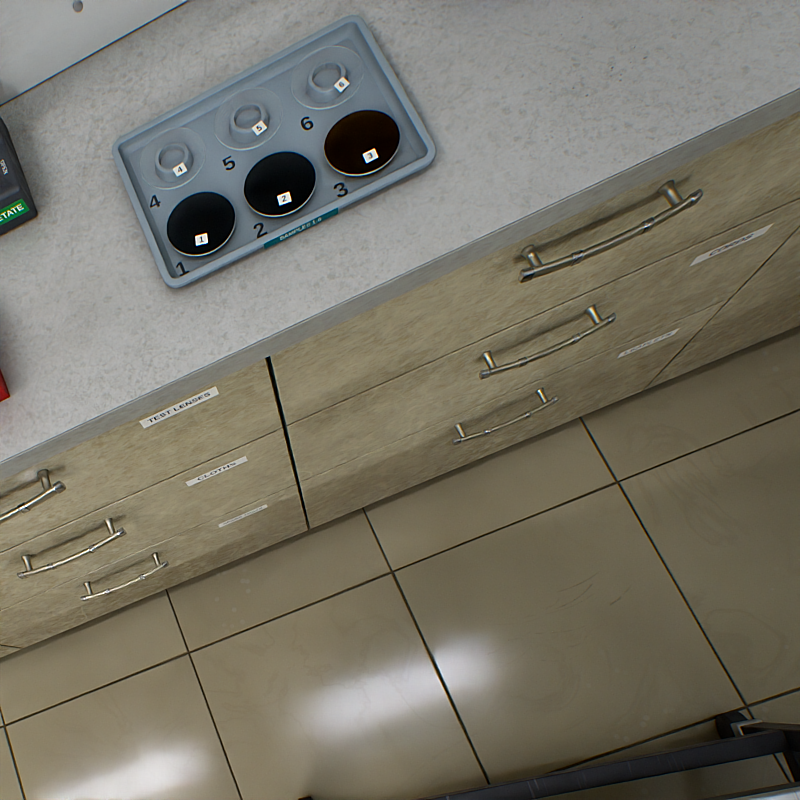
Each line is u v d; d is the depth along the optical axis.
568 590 1.286
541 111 0.571
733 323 1.047
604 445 1.319
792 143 0.622
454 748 1.282
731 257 0.812
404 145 0.591
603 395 1.165
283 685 1.377
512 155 0.570
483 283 0.663
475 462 1.370
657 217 0.604
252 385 0.693
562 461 1.332
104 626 1.491
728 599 1.222
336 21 0.619
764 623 1.202
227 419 0.746
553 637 1.277
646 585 1.257
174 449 0.770
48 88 0.702
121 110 0.674
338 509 1.257
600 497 1.303
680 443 1.288
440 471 1.257
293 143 0.617
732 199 0.681
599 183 0.549
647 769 1.025
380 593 1.366
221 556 1.279
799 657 1.180
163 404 0.635
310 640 1.381
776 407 1.261
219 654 1.420
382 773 1.303
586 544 1.294
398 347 0.728
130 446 0.725
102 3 0.653
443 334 0.736
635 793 1.200
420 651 1.328
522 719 1.264
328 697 1.352
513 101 0.579
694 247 0.752
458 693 1.298
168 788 1.393
